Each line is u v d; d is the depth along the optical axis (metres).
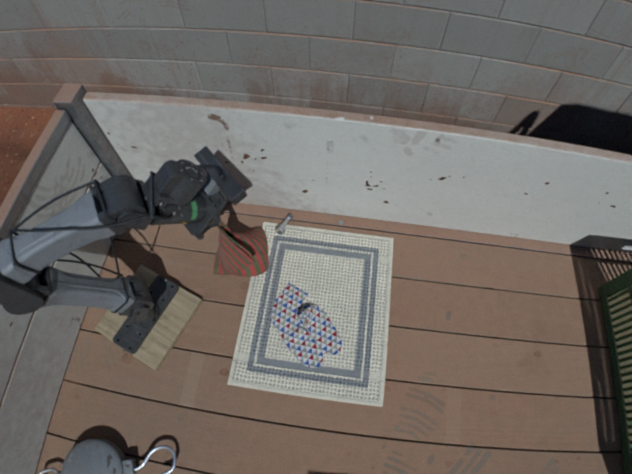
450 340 0.943
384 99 2.004
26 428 0.749
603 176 0.787
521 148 0.759
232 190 0.677
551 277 1.021
